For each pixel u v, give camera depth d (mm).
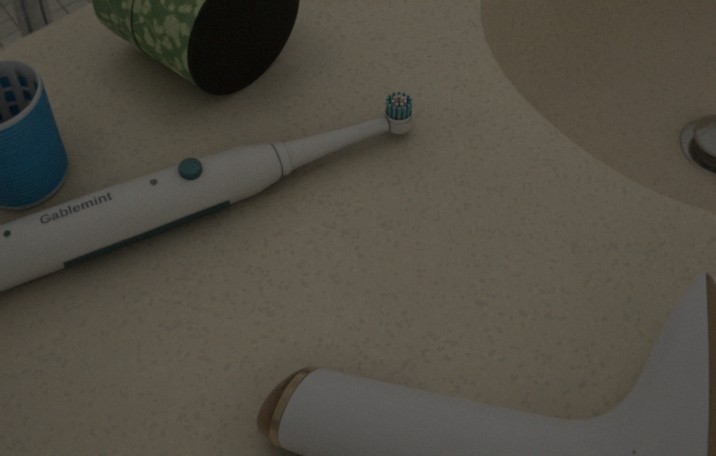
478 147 474
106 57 522
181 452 375
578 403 386
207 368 399
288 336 409
